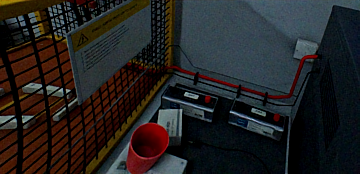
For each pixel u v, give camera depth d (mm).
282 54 1061
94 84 608
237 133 913
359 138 413
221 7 1042
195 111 930
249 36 1066
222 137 887
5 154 788
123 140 817
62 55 1135
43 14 1190
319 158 600
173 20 1016
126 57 729
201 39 1135
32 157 770
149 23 820
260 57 1095
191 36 1142
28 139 810
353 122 454
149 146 704
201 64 1194
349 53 571
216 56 1153
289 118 1021
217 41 1118
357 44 610
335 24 770
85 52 553
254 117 911
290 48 1040
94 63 592
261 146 877
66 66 1074
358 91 464
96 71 605
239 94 1091
